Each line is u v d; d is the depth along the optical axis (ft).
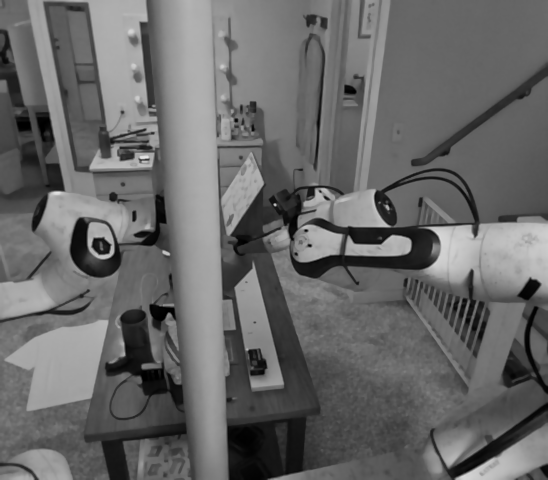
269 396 4.228
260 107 13.236
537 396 2.139
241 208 6.783
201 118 2.289
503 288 1.997
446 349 8.732
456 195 9.454
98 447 6.957
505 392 2.358
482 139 8.954
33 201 14.546
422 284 9.872
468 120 8.717
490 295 2.068
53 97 12.164
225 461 3.596
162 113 2.280
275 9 12.110
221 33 11.722
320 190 3.074
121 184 10.379
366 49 12.975
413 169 9.008
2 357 8.545
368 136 8.772
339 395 7.978
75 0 11.275
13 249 11.946
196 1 2.048
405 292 10.257
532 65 8.420
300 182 14.541
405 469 3.668
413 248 2.150
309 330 9.463
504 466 2.254
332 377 8.341
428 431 7.378
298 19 12.316
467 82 8.364
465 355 8.530
